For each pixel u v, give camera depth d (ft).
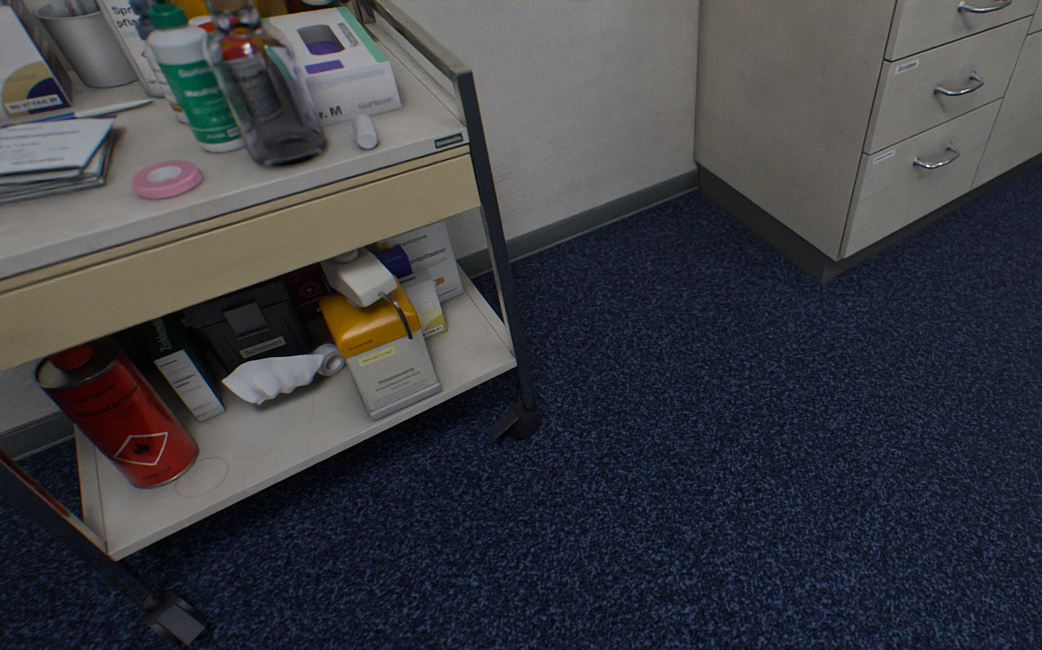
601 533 3.688
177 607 3.083
